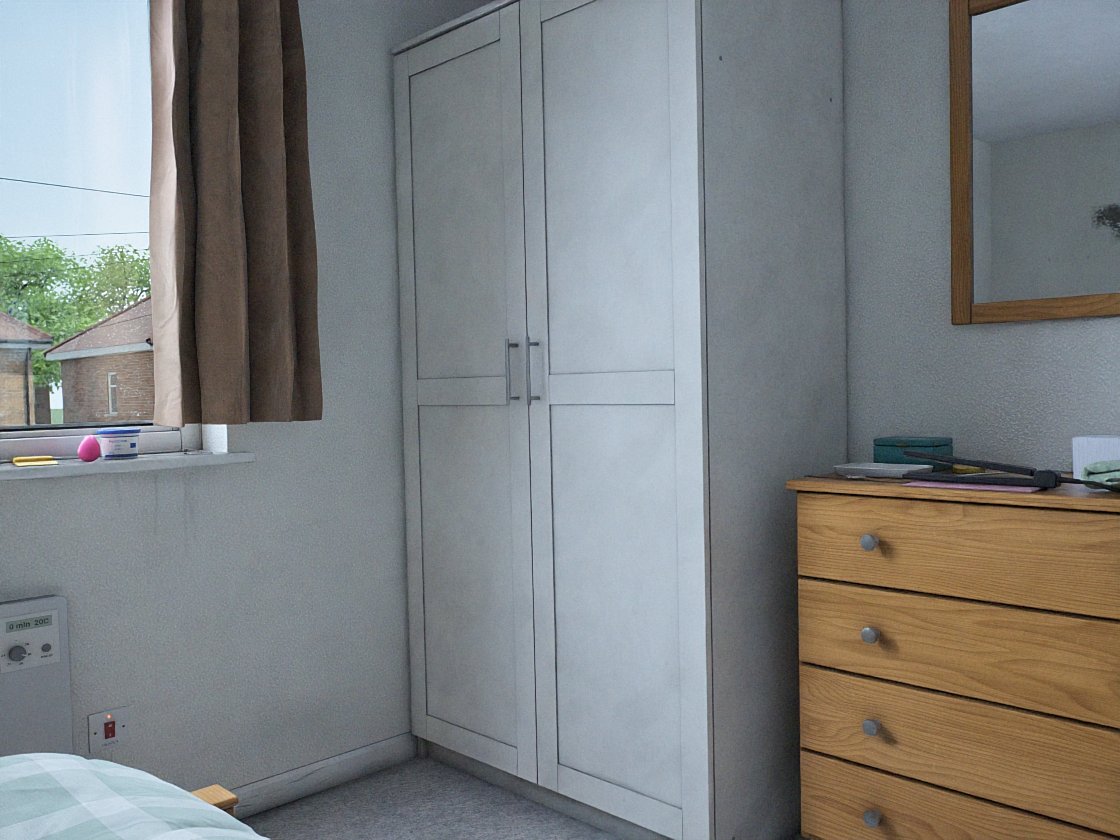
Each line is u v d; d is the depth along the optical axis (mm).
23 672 1952
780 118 2142
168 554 2250
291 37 2379
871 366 2334
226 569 2350
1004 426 2118
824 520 1933
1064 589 1619
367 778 2598
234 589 2365
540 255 2268
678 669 2030
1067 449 2029
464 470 2509
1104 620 1587
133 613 2195
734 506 2033
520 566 2363
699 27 1935
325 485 2540
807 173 2223
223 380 2207
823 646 1946
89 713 2130
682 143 1960
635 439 2089
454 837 2245
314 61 2505
